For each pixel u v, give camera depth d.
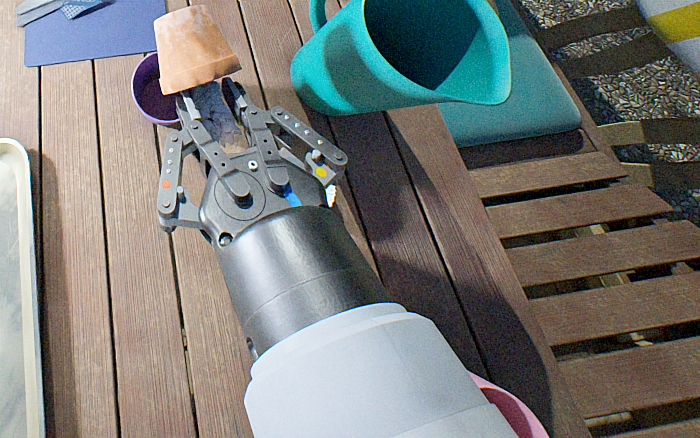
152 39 0.494
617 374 0.535
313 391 0.130
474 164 0.810
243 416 0.336
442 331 0.360
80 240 0.397
